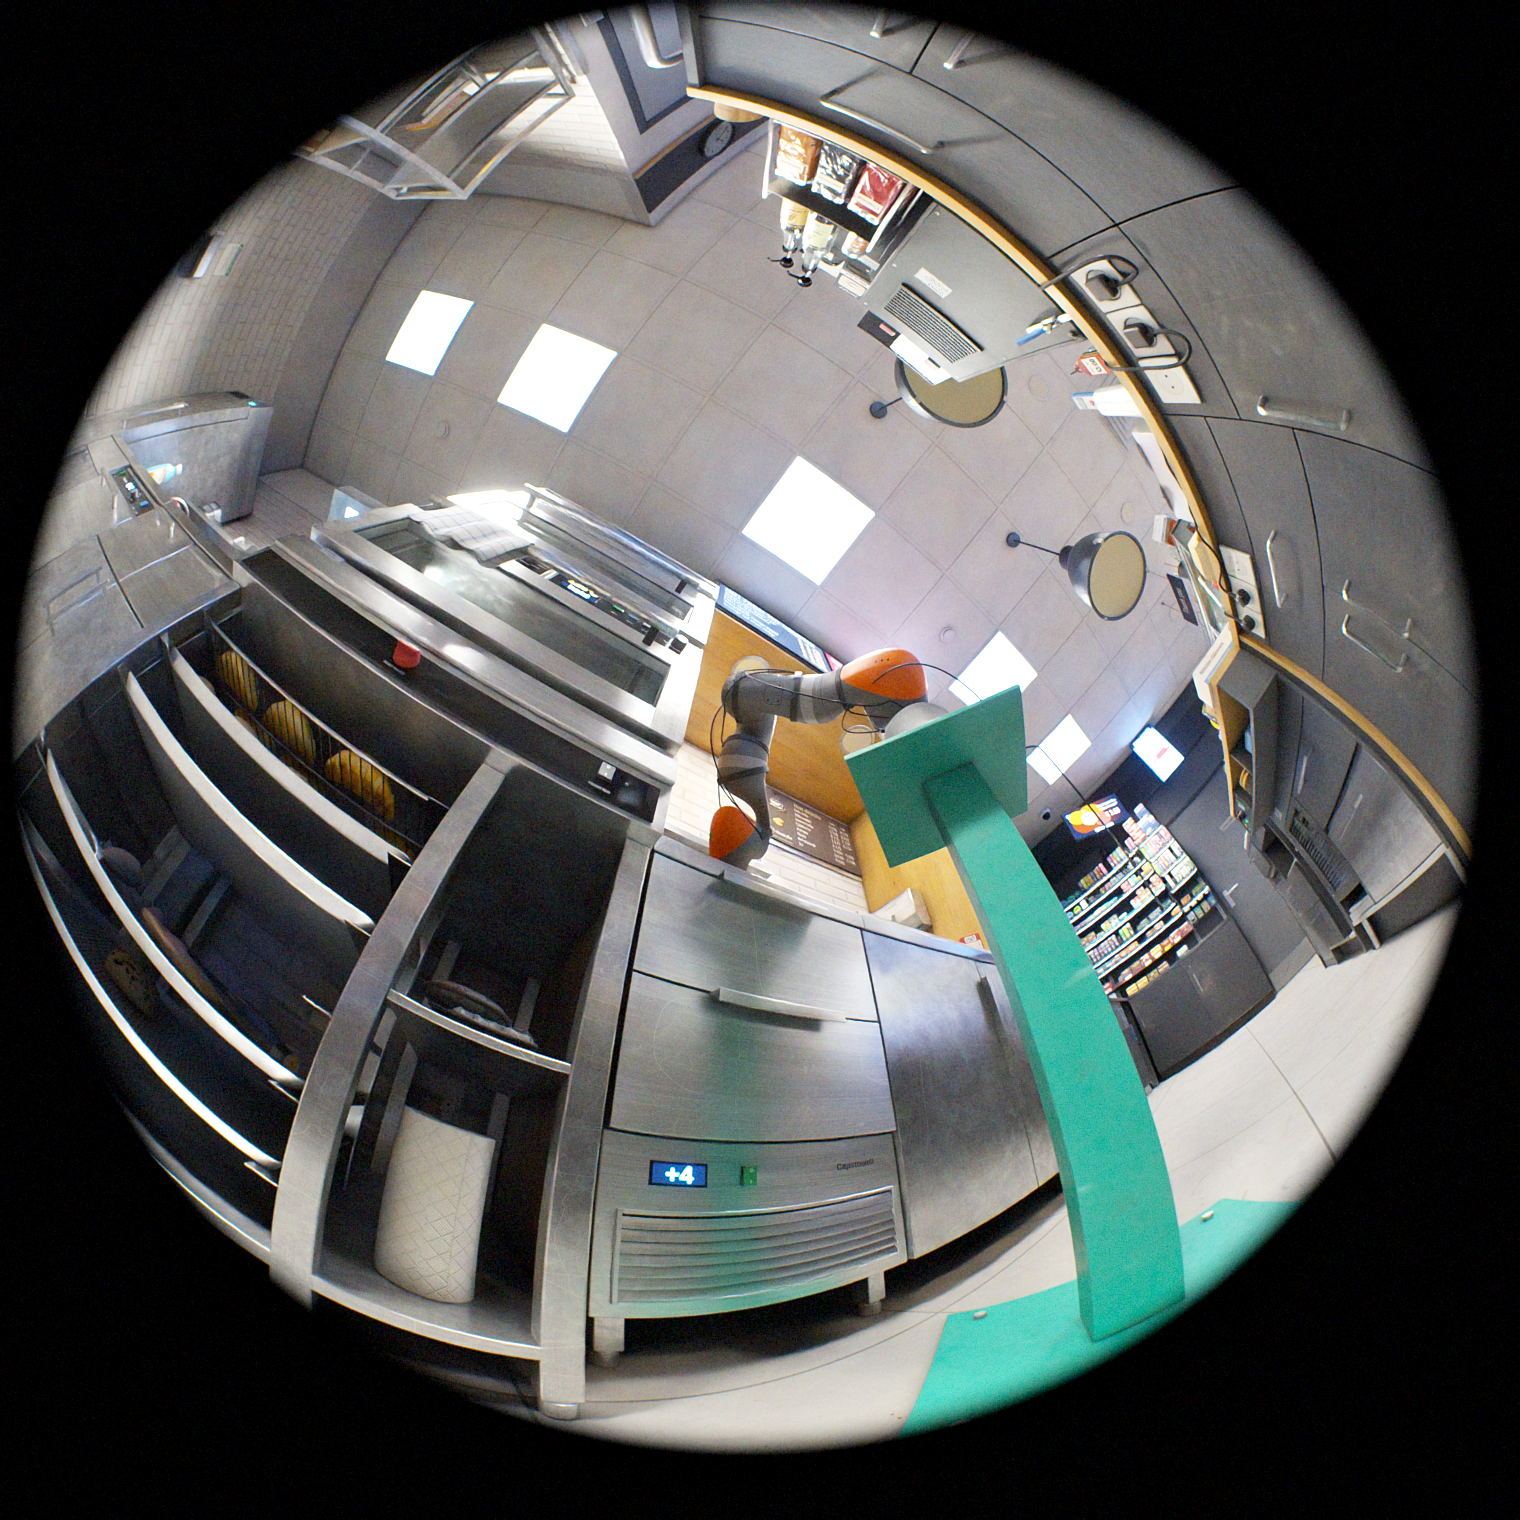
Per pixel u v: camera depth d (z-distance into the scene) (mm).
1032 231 187
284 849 381
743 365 1768
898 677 943
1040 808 3538
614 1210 226
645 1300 125
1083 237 140
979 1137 486
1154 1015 1635
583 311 1508
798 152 207
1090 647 2635
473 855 628
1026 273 291
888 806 743
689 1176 301
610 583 1124
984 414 1122
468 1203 151
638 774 649
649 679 964
